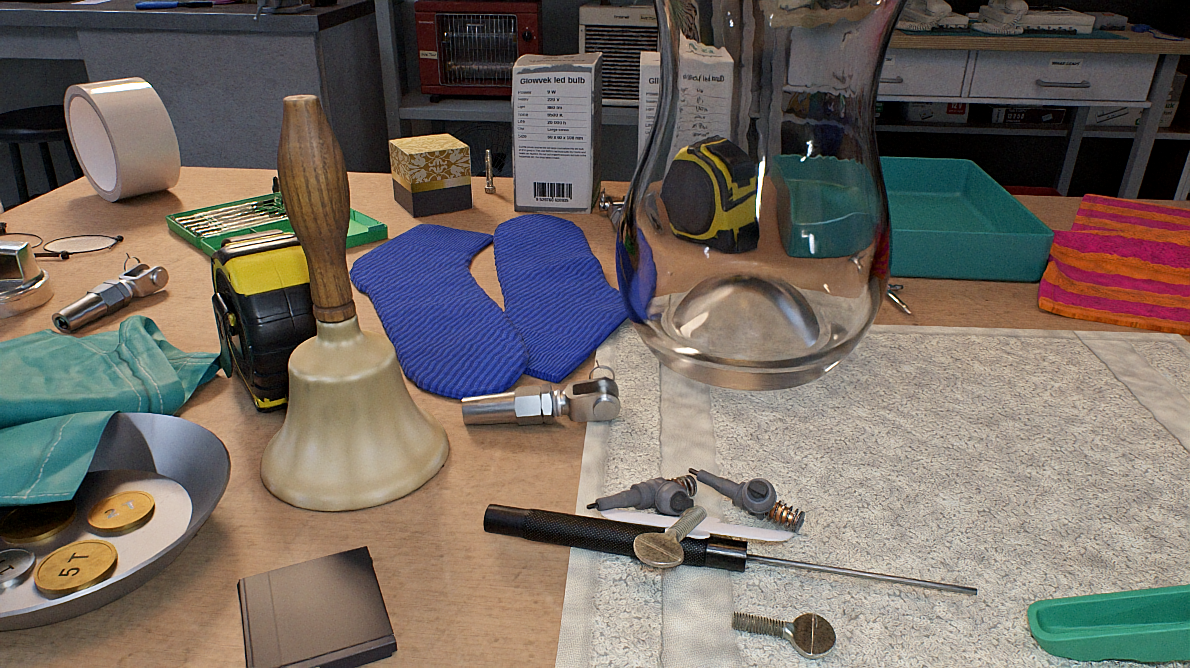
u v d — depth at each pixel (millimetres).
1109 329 512
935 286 567
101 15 1951
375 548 332
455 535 340
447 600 308
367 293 544
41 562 315
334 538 337
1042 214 703
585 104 652
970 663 279
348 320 351
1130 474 373
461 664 282
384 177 782
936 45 1826
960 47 1824
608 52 2254
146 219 673
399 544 335
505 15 2188
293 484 354
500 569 322
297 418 356
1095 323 519
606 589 308
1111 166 2564
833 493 359
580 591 307
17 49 2044
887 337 490
